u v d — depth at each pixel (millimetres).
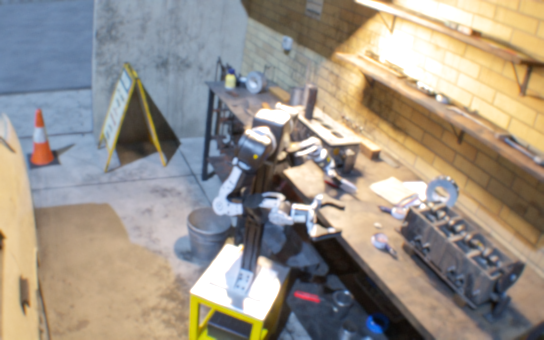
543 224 1476
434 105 1730
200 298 1774
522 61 1321
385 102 2300
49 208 2848
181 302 2314
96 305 2178
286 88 3268
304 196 1803
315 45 2862
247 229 1735
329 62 2737
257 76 2984
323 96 2835
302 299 2109
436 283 1387
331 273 2309
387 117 2297
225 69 3629
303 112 2221
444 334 1177
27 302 1156
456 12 1785
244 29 3819
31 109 4241
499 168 1668
